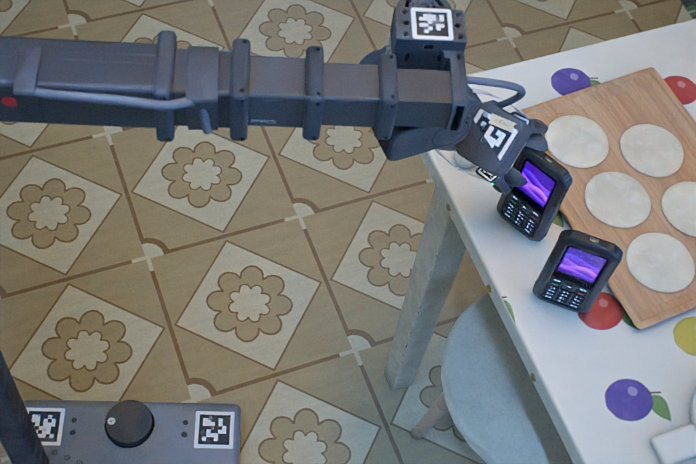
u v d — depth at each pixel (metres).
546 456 1.368
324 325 1.937
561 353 1.102
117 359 1.866
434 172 1.222
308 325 1.934
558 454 1.370
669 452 1.043
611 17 2.413
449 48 0.782
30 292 1.920
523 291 1.137
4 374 1.294
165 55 0.744
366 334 1.935
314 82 0.748
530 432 1.383
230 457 1.627
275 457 1.798
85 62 0.742
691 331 1.130
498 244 1.166
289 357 1.898
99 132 2.119
